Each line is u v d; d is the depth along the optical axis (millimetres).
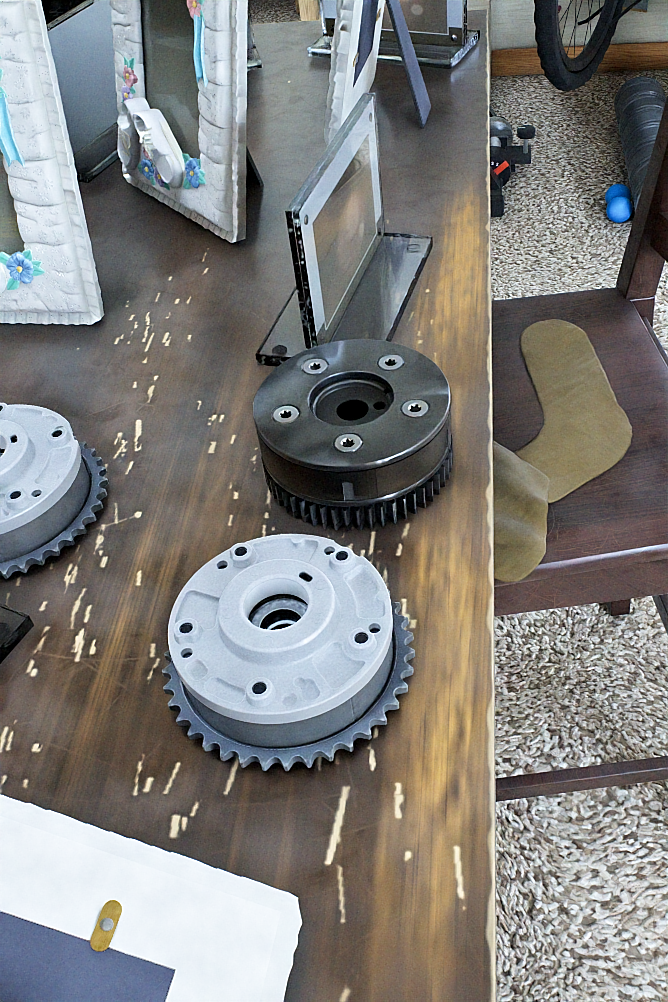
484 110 864
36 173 617
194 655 422
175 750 432
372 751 422
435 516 517
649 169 1047
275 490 533
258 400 525
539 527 889
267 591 441
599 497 915
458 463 544
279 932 358
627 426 976
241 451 570
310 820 402
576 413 998
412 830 394
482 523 510
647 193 1054
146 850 365
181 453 574
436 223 733
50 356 659
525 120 2879
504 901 1266
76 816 413
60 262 649
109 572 512
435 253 703
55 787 424
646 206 1058
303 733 412
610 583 909
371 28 840
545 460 956
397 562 497
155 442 584
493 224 2474
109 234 771
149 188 811
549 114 2892
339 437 496
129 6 721
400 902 374
